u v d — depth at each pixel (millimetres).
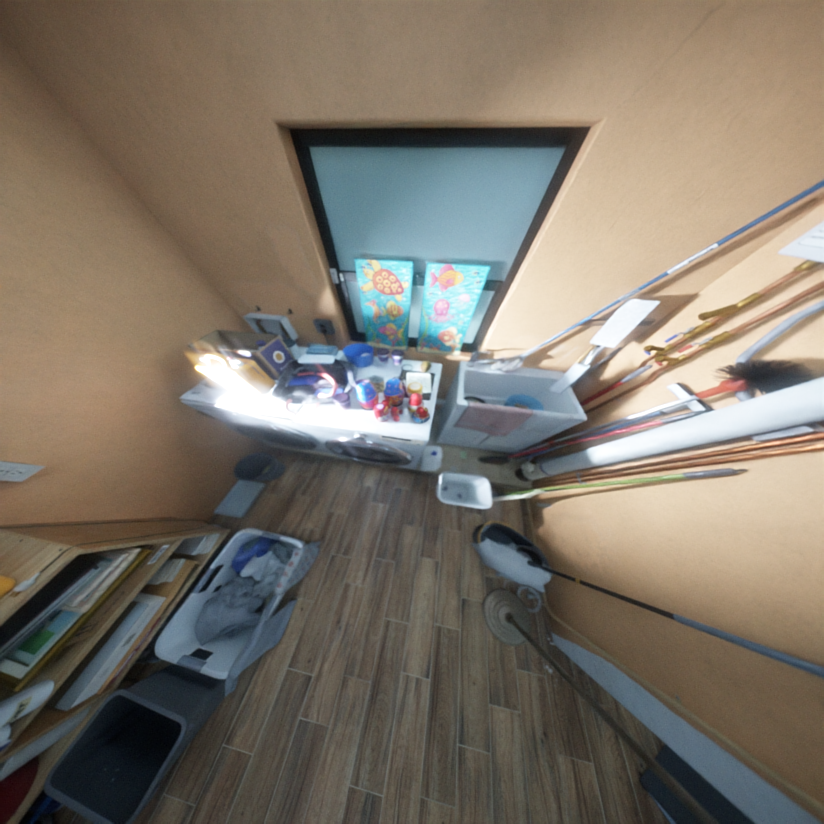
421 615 1169
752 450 595
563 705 970
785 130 495
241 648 978
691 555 677
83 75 588
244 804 801
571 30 434
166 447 1128
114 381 887
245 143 656
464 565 1331
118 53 547
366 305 1171
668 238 697
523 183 702
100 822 606
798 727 456
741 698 531
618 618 838
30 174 624
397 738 904
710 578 627
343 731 913
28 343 681
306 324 1332
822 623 456
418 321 1259
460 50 472
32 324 680
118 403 913
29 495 748
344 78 527
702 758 567
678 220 655
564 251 774
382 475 1746
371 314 1215
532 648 1091
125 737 778
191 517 1354
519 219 785
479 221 810
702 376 753
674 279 797
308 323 1322
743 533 586
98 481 908
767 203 597
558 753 886
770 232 647
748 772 499
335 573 1292
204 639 962
